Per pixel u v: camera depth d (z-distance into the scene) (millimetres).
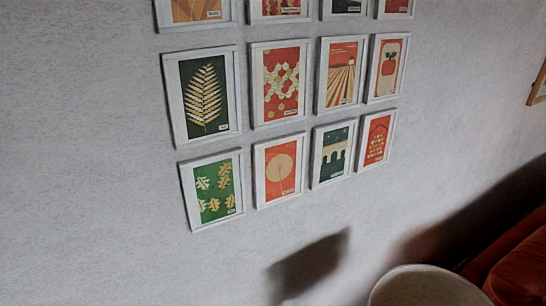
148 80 464
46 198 458
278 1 499
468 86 949
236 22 479
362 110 734
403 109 816
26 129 404
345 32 610
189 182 566
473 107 1027
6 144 399
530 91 1247
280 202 705
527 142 1526
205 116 526
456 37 806
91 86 425
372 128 761
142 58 445
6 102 379
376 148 805
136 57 440
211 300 765
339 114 701
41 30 366
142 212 557
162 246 614
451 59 837
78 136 445
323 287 1022
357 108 722
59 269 520
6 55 359
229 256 724
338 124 689
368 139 772
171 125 510
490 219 1777
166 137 519
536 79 1216
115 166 495
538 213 1361
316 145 683
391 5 622
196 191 582
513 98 1182
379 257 1139
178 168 556
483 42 888
